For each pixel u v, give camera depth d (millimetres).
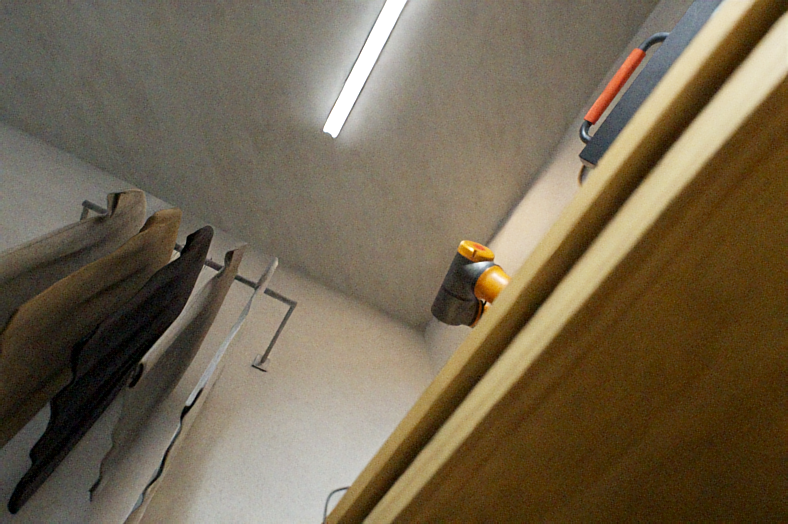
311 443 1425
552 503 552
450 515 561
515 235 2154
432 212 2365
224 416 1333
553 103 2136
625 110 852
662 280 422
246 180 2291
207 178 2286
